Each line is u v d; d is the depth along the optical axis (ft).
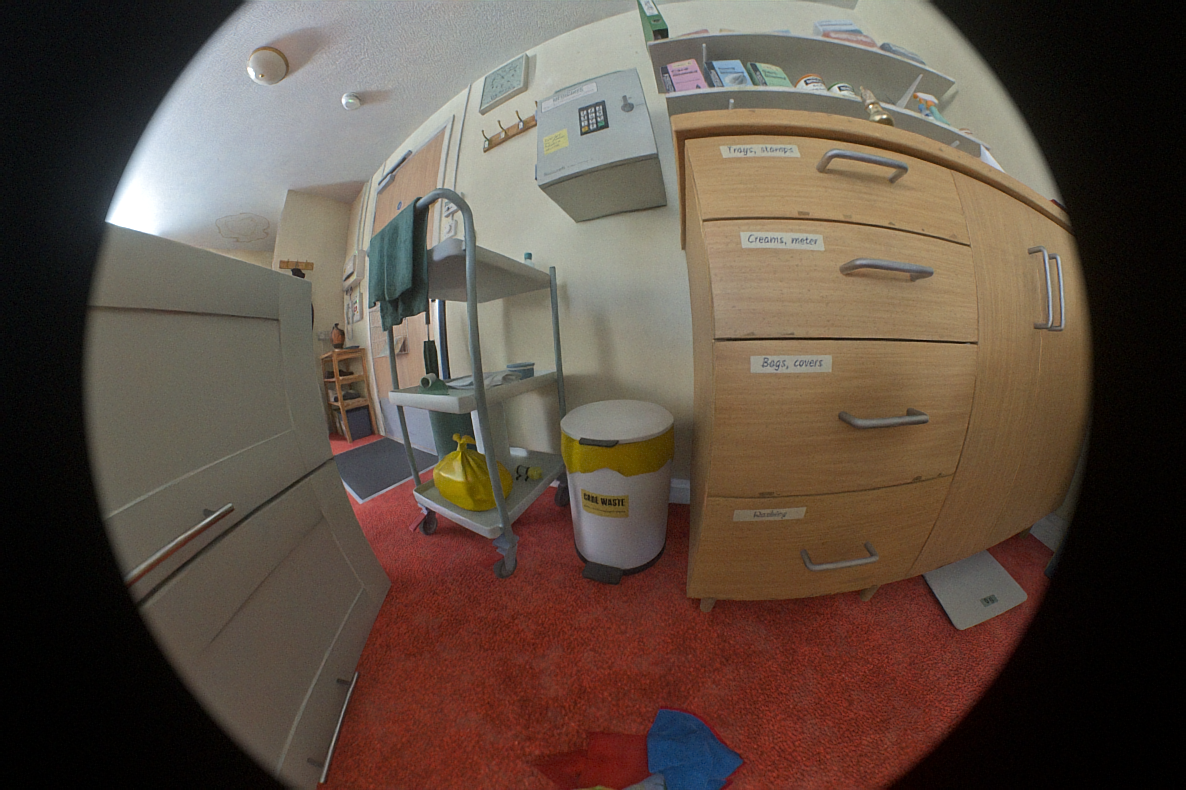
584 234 2.508
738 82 1.092
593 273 2.546
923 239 0.367
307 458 0.897
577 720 0.561
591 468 1.528
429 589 1.374
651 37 1.107
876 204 0.447
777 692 0.466
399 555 1.666
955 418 0.373
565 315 2.743
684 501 2.490
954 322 0.347
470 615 1.215
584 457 1.557
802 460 0.737
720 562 0.914
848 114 0.764
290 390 0.834
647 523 1.595
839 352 0.636
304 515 0.753
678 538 1.976
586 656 0.968
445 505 1.918
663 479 1.633
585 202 2.082
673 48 1.135
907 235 0.407
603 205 2.155
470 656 0.894
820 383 0.682
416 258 1.302
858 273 0.553
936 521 0.400
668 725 0.474
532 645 1.039
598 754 0.361
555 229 2.623
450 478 1.874
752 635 0.881
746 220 0.698
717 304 0.797
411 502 2.577
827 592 0.687
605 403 1.949
